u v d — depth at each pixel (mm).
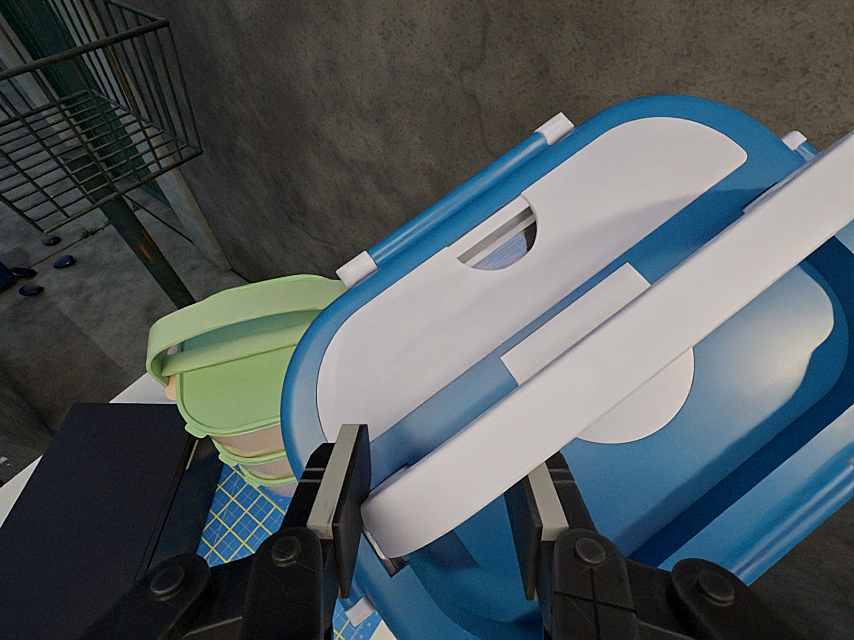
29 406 1535
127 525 408
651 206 156
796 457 135
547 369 90
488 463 88
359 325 153
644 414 138
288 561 72
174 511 438
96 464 445
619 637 60
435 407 144
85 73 1730
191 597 67
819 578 847
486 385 144
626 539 147
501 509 136
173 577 69
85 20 1138
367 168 868
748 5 381
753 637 60
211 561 476
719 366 140
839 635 934
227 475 534
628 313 91
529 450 87
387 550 101
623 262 149
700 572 68
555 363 90
